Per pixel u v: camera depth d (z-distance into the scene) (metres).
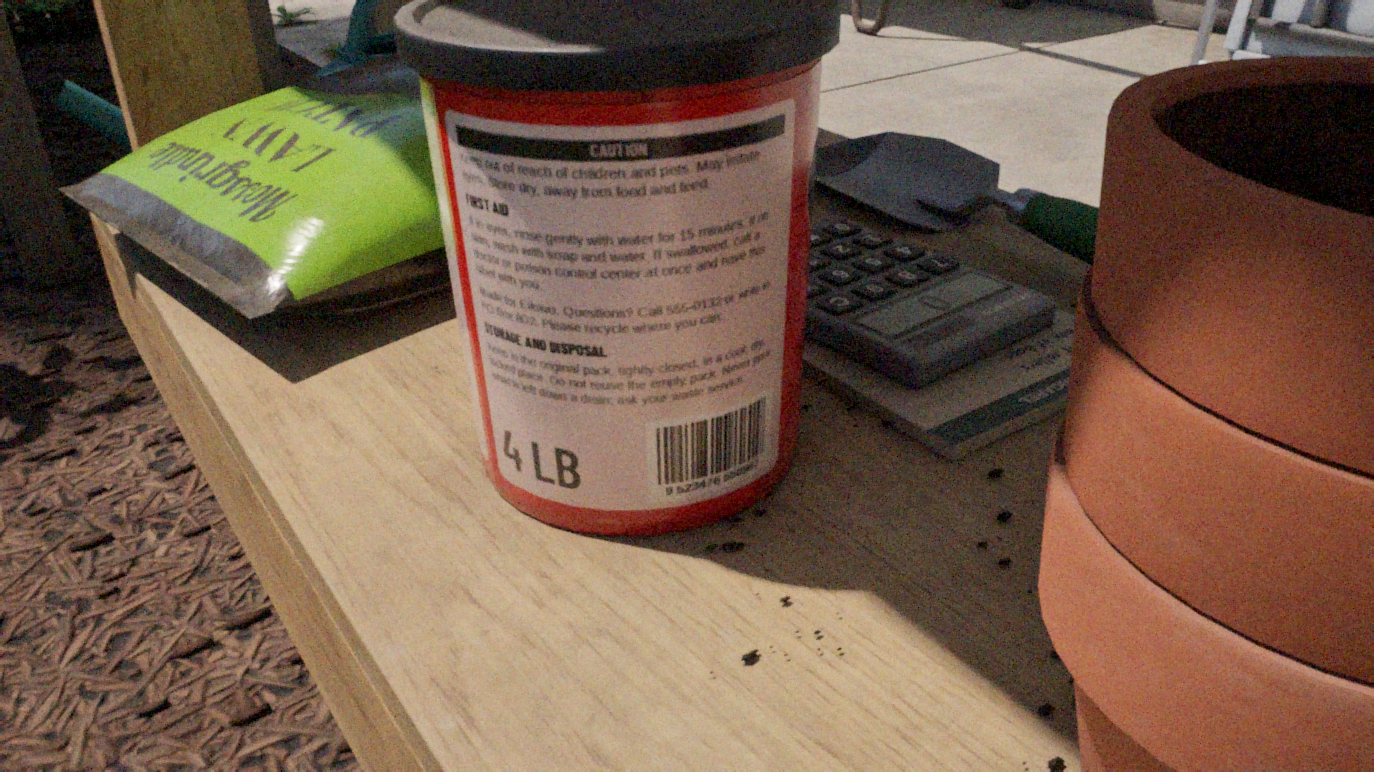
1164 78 0.208
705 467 0.360
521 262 0.324
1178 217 0.162
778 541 0.367
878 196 0.657
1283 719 0.172
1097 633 0.201
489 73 0.290
